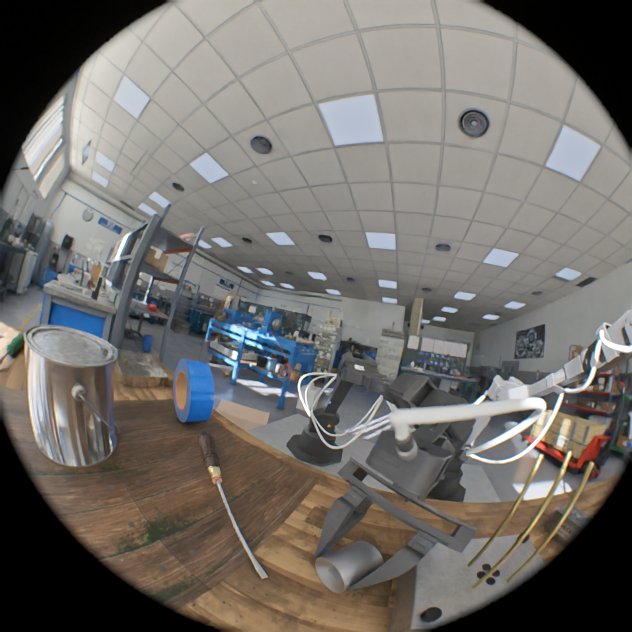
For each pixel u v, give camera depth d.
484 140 1.039
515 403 0.058
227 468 0.213
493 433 2.154
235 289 8.794
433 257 3.529
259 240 4.825
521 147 0.852
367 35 0.485
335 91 1.083
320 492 0.215
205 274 7.089
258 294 10.285
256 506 0.155
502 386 0.286
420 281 4.855
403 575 0.055
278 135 1.703
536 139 0.665
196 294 6.834
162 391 0.354
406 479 0.074
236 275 8.587
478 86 0.578
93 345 0.142
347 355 0.487
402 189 2.158
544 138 0.592
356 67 0.805
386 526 0.145
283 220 3.652
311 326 8.883
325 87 1.053
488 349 6.828
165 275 1.257
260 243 5.006
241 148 1.922
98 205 2.643
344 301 8.649
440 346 4.321
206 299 7.150
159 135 1.483
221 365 3.633
